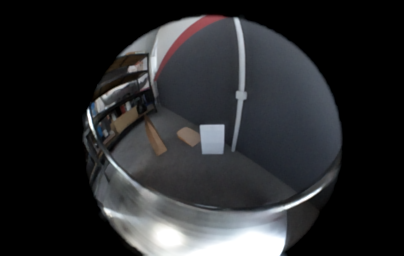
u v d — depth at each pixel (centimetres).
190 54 37.2
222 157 55.6
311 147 16.3
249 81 27.7
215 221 12.1
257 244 5.2
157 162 52.2
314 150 14.9
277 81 18.1
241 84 28.3
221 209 14.6
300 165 23.4
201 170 48.2
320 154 11.6
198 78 49.9
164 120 115.0
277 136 30.9
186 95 76.3
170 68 71.6
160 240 5.6
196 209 14.4
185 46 32.0
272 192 32.6
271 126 31.4
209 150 56.6
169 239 6.8
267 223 9.3
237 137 49.7
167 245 5.0
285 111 22.6
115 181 14.0
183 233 9.2
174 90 94.4
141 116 122.5
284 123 25.4
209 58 31.9
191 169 48.7
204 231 10.1
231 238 8.3
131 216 7.5
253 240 6.6
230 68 29.3
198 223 11.7
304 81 7.8
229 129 55.3
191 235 9.0
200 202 33.4
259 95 28.4
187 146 65.2
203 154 58.2
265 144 38.5
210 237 8.9
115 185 12.7
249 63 21.1
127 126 91.3
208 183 41.6
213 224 11.6
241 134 49.2
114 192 10.1
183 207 14.5
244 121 42.8
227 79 35.2
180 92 83.4
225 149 61.3
